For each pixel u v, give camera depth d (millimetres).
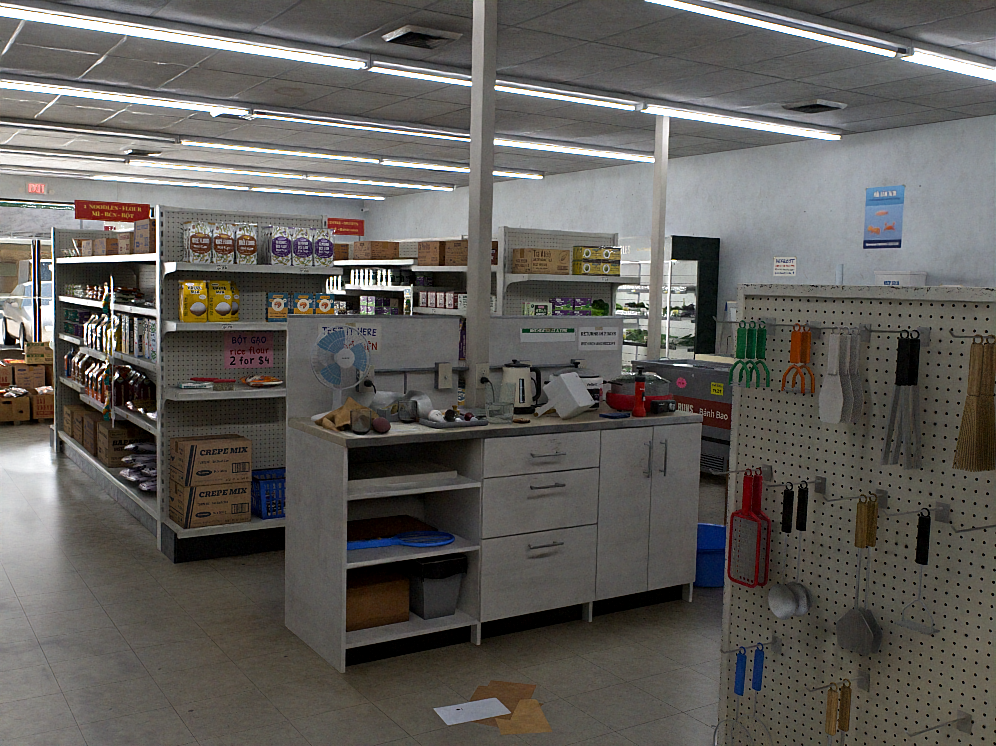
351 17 5847
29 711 3365
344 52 6640
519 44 6405
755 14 5295
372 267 9075
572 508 4270
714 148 10900
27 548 5353
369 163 13099
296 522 4114
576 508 4282
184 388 5221
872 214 9488
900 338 2110
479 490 4036
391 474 3987
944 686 2121
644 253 11176
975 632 2059
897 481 2206
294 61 7072
